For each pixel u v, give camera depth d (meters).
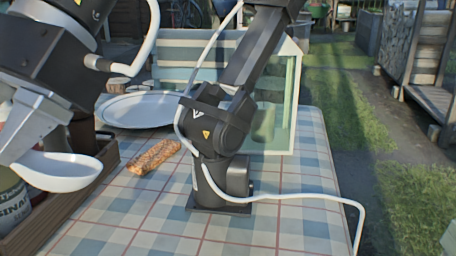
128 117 0.808
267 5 0.492
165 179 0.567
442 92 2.769
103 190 0.538
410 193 1.732
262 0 0.485
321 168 0.592
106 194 0.528
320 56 4.850
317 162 0.610
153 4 0.258
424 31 2.849
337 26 7.559
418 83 3.025
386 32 3.600
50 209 0.433
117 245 0.425
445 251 0.620
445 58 2.825
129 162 0.593
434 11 2.861
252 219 0.468
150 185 0.551
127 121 0.785
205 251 0.414
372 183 1.825
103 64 0.236
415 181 1.819
